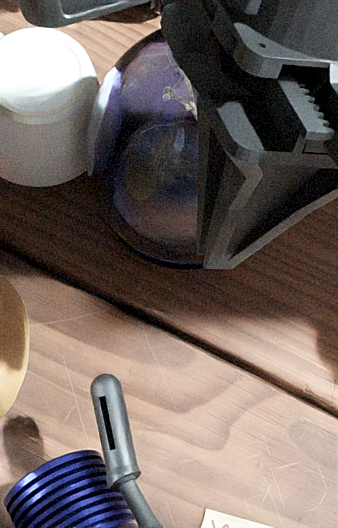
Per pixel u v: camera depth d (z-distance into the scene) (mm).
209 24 469
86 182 692
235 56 438
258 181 466
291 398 658
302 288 677
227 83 483
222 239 499
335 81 438
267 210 499
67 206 687
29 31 663
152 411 652
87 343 662
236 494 639
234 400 655
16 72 657
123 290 673
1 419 647
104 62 716
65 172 683
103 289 675
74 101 651
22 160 672
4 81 655
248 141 439
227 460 645
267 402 656
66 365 658
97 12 410
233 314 671
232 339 666
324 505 639
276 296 675
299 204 492
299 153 442
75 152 675
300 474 644
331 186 482
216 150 496
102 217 686
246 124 446
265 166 482
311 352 665
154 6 714
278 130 449
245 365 666
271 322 670
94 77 663
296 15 431
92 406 651
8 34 664
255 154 438
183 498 638
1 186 689
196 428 650
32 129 652
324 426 653
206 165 499
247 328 668
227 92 485
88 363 659
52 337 662
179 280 676
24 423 647
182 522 634
